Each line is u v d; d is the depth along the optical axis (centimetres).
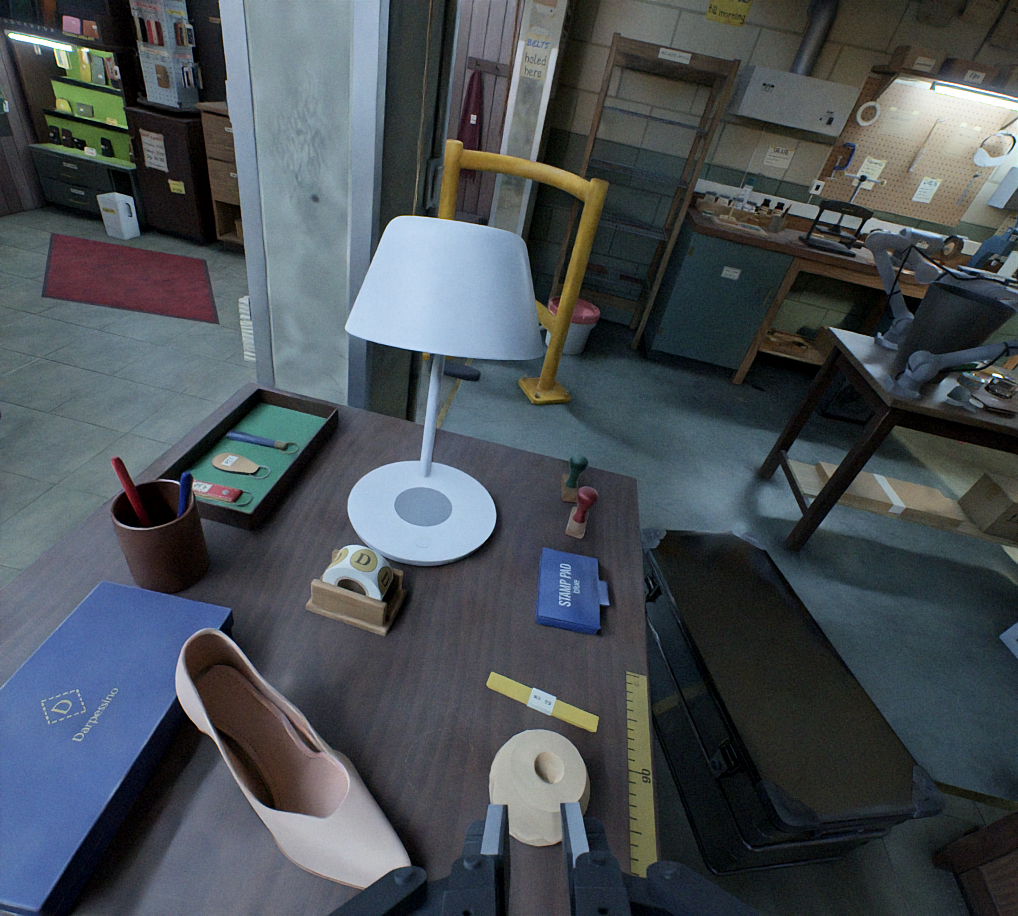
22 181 360.4
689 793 132.7
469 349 45.3
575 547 70.2
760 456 280.1
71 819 34.9
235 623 53.0
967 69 271.0
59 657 42.9
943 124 298.2
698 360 350.9
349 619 54.8
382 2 62.9
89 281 301.3
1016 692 183.3
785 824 102.0
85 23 310.8
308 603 55.4
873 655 185.1
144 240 364.2
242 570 58.1
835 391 320.6
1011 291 189.6
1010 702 179.3
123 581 54.4
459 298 44.9
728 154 325.3
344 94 68.5
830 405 326.7
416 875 14.3
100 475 187.8
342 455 76.6
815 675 130.9
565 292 255.3
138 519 54.2
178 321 284.3
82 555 55.9
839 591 208.1
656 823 45.2
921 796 110.8
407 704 49.6
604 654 57.8
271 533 62.9
